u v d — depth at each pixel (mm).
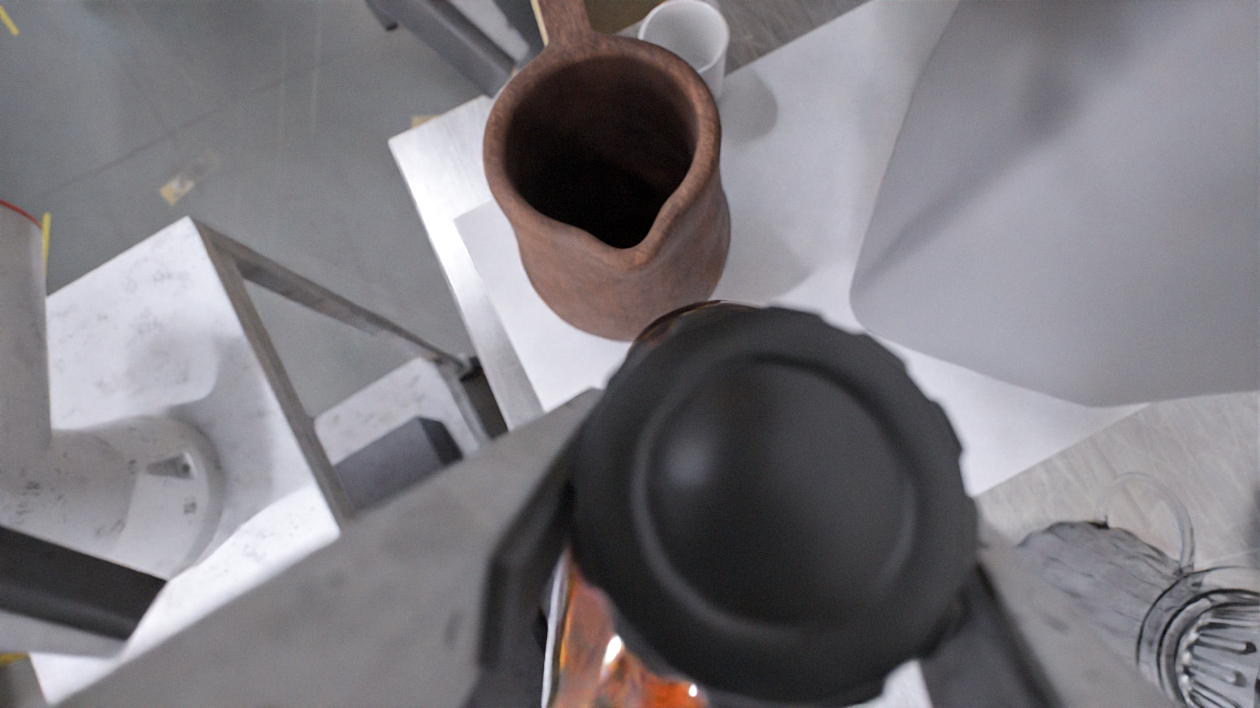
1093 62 153
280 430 523
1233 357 243
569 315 340
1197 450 388
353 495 965
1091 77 154
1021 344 313
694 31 424
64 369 547
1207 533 380
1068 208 190
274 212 1407
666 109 298
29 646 55
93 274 559
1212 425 389
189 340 542
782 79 446
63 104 1493
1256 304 200
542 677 902
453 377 1106
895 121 435
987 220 222
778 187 434
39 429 399
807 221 429
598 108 315
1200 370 267
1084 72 156
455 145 458
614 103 311
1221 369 258
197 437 520
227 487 519
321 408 1327
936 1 447
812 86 444
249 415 527
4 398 378
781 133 440
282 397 538
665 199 409
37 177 1467
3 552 57
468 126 460
